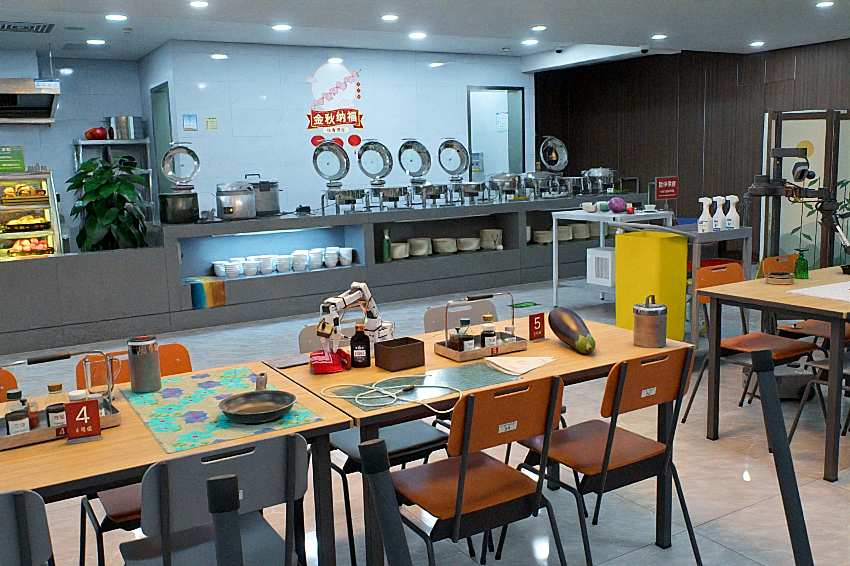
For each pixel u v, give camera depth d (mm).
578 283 7230
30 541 1528
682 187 10682
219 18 6190
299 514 2711
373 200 9680
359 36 8471
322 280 7409
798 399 4405
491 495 2251
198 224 6752
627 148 11479
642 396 2365
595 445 2610
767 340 3955
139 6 5632
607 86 11694
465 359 2559
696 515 3046
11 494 1478
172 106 8466
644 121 11143
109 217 6736
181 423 2034
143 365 2303
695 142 10416
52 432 1937
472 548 2785
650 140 11084
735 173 9931
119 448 1869
